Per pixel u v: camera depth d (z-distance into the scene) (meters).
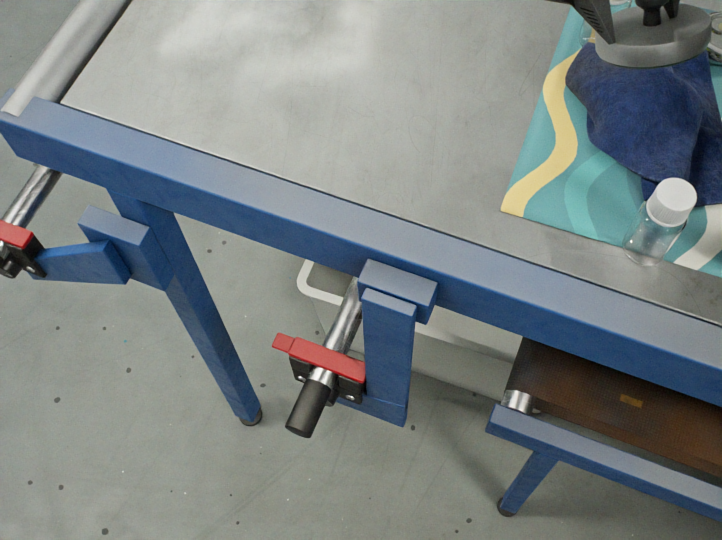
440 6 0.859
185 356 1.696
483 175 0.760
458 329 1.706
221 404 1.646
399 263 0.731
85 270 0.983
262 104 0.805
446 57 0.827
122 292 1.767
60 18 2.139
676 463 1.570
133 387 1.668
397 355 0.816
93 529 1.540
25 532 1.541
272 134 0.788
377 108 0.799
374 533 1.524
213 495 1.564
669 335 0.684
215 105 0.806
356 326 0.978
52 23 2.132
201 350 1.269
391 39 0.839
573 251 0.722
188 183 0.766
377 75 0.818
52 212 1.865
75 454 1.607
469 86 0.809
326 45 0.838
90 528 1.541
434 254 0.725
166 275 0.976
